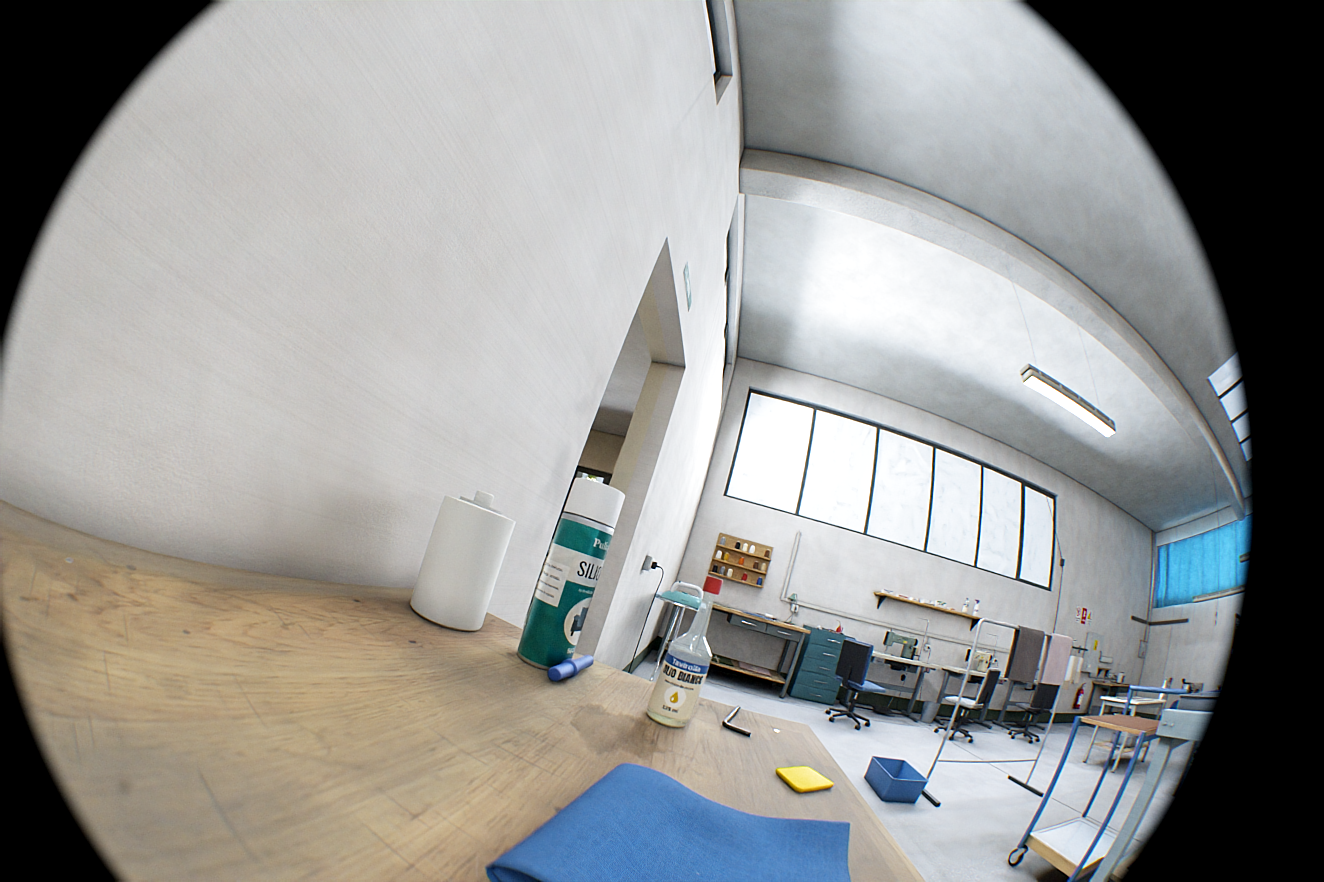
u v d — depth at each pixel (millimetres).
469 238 410
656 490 2050
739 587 4772
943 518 4330
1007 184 1147
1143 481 1894
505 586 770
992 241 1556
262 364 223
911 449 4704
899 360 4024
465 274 431
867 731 2750
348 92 152
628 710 343
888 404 4855
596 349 888
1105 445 2348
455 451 529
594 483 425
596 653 1740
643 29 474
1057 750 1460
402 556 469
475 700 255
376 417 376
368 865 69
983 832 744
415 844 92
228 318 174
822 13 752
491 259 464
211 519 201
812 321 4179
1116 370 1452
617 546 1813
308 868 50
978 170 1252
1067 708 2479
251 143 106
